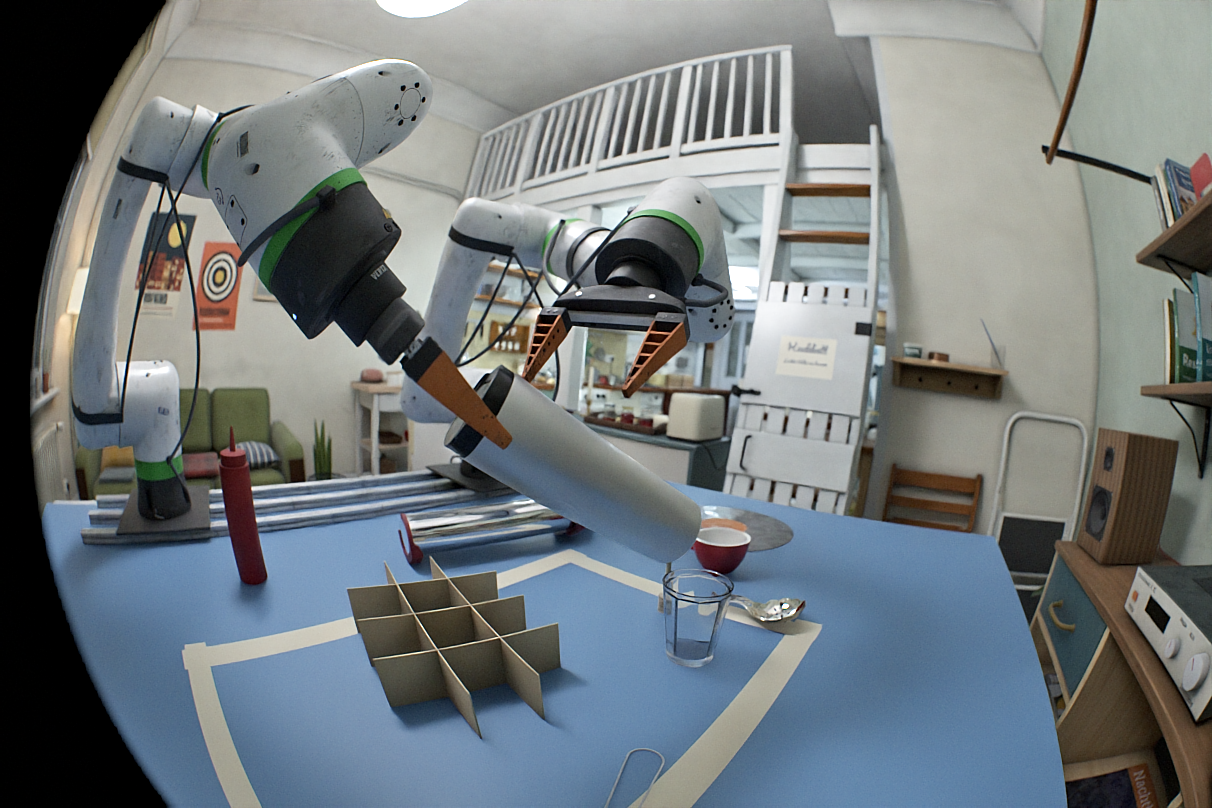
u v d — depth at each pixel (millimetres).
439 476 1033
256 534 344
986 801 183
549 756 273
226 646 189
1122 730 313
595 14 2039
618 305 427
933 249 1763
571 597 586
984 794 193
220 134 192
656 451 1964
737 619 576
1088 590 527
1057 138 642
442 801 179
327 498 665
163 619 128
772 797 248
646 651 477
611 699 375
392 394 2663
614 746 304
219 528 367
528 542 756
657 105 3368
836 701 386
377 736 217
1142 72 420
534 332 421
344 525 613
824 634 537
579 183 2687
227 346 1666
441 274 766
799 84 2790
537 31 2162
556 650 411
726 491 1729
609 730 326
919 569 758
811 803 236
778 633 541
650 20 2136
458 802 185
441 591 442
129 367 192
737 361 7909
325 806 107
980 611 559
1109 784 234
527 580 611
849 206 2571
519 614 452
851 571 759
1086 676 404
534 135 2976
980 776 219
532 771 249
